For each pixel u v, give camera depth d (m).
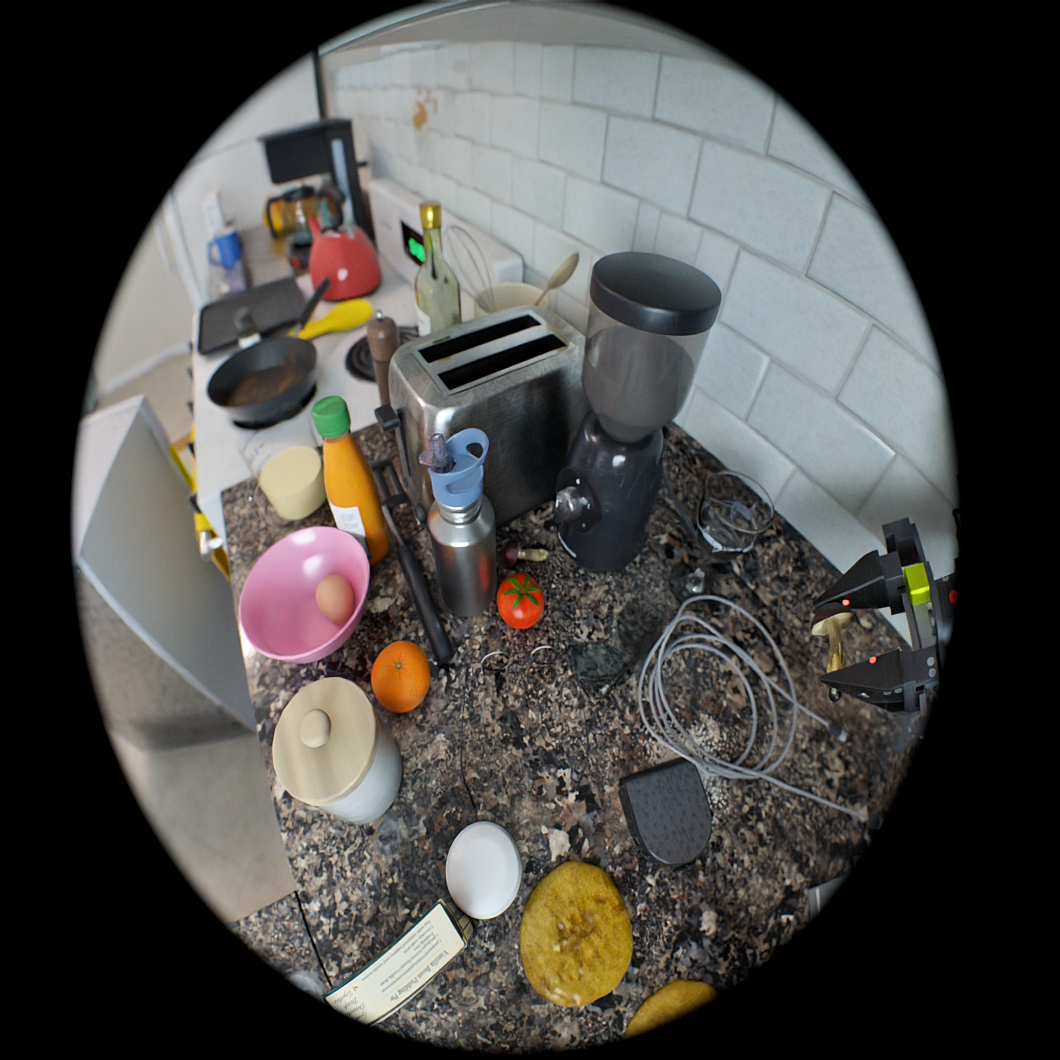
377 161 1.158
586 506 0.448
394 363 0.457
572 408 0.502
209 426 0.700
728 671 0.449
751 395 0.441
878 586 0.274
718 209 0.391
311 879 0.321
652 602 0.502
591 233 0.559
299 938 0.291
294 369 0.780
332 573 0.490
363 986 0.218
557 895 0.317
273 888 0.971
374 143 1.129
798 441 0.410
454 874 0.286
